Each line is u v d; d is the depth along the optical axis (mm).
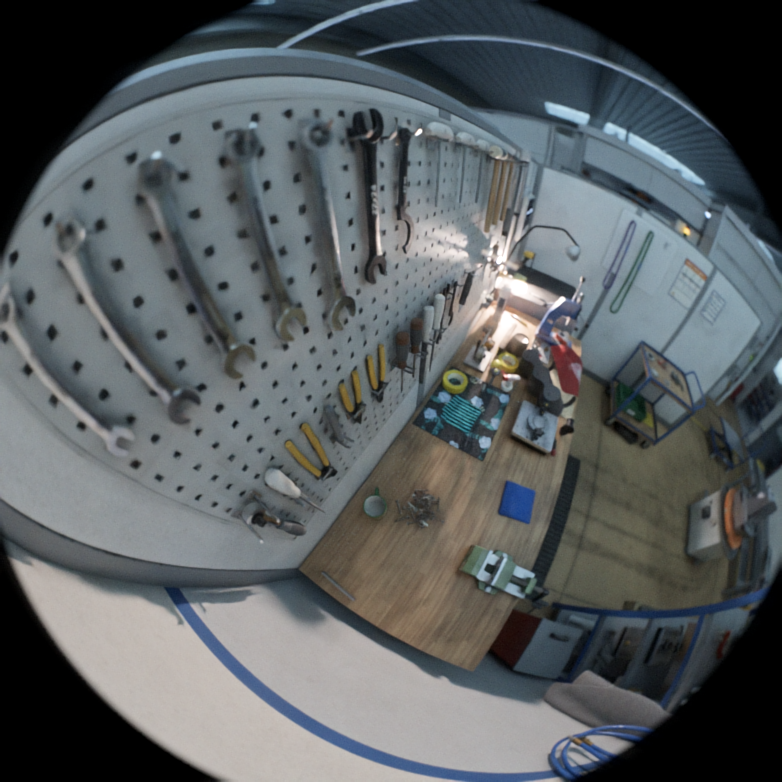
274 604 462
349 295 355
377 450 900
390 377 648
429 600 665
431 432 1049
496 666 717
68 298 54
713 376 1154
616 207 1096
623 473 1713
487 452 992
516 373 1252
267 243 185
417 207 374
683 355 1388
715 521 794
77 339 73
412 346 619
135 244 90
